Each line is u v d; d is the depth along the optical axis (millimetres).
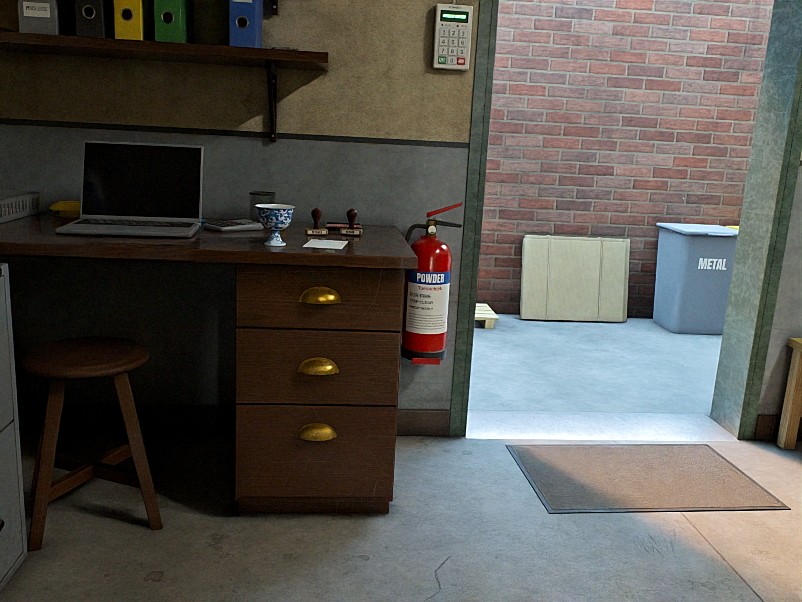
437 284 2278
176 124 2260
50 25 1928
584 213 4369
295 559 1779
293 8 2215
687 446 2581
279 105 2275
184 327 2404
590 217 4378
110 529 1868
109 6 1979
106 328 2381
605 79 4203
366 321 1823
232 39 1957
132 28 1928
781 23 2489
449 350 2505
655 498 2181
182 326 2402
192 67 2227
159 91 2234
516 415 2791
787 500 2223
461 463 2360
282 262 1737
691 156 4350
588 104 4226
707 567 1839
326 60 1992
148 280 2359
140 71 2216
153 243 1764
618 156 4310
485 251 4366
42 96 2207
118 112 2237
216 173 2303
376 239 2038
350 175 2342
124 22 1923
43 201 2275
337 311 1811
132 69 2213
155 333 2400
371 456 1906
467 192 2385
